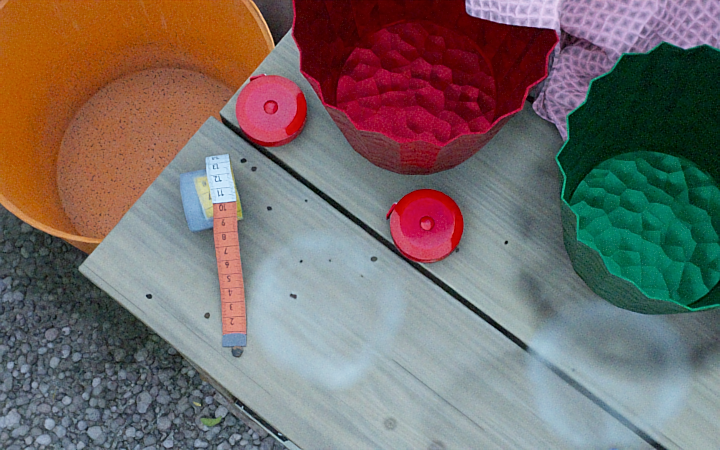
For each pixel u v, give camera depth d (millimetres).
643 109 765
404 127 821
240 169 814
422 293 789
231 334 781
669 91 740
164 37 1624
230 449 1554
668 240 796
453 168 814
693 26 779
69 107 1657
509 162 815
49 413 1571
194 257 797
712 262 792
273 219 804
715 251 794
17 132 1537
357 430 764
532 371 774
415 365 775
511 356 776
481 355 777
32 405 1570
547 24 701
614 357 776
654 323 782
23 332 1602
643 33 766
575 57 797
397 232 786
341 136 821
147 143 1667
